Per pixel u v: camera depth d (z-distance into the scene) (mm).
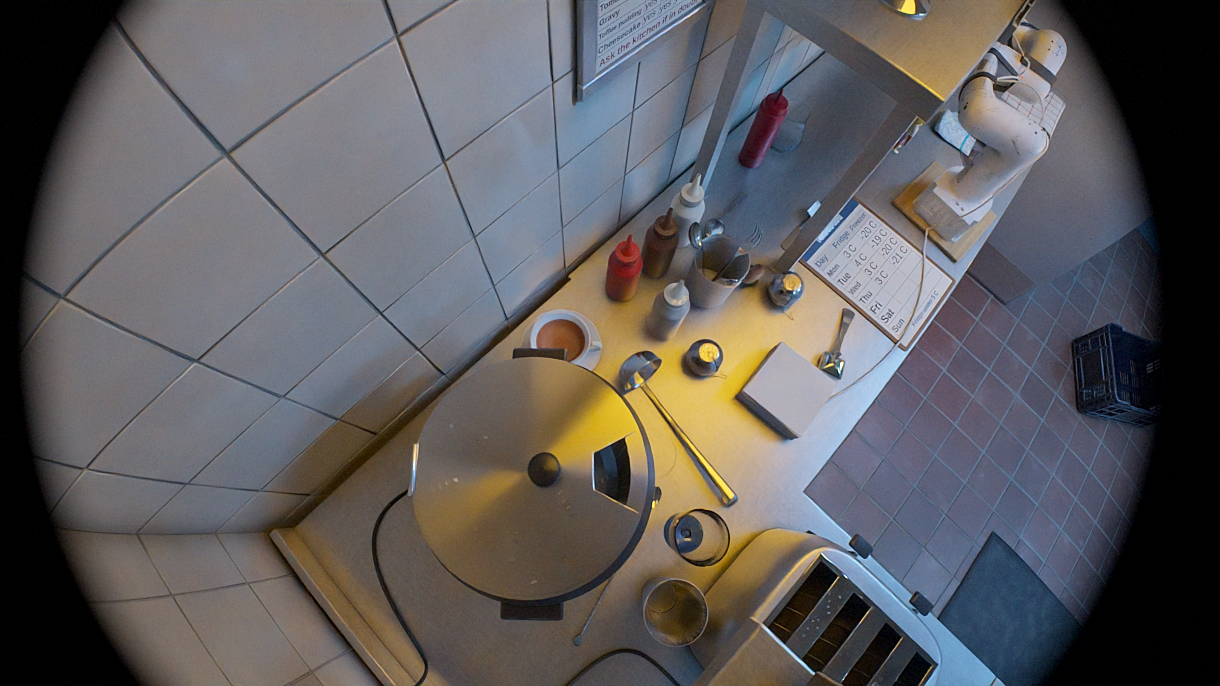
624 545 554
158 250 326
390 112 407
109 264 300
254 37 279
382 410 805
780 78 1124
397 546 815
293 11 286
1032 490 1725
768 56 965
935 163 1100
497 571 538
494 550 545
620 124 723
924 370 1880
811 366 890
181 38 245
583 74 551
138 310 343
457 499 562
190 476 528
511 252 753
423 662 755
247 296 425
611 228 1009
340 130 381
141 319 351
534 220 736
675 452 878
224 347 443
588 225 904
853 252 1018
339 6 307
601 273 993
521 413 597
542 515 559
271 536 758
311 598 741
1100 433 1800
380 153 431
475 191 578
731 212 1047
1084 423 1816
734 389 918
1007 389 1859
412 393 848
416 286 626
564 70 538
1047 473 1746
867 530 1679
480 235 654
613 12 517
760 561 715
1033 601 1577
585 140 681
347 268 505
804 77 1187
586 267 996
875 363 941
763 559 712
